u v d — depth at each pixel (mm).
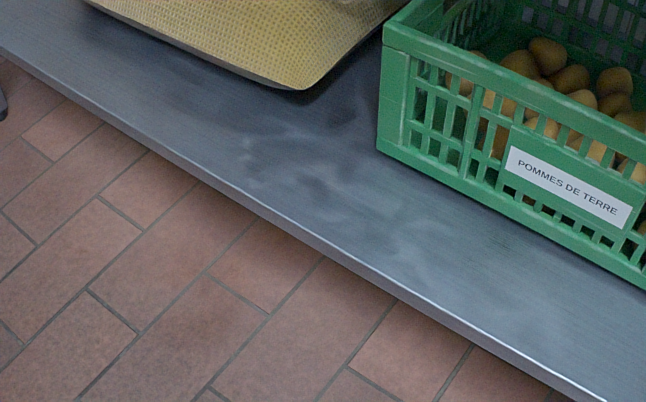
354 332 795
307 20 672
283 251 875
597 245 566
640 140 463
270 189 655
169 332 794
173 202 932
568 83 688
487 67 516
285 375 757
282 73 674
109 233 895
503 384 744
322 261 864
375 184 658
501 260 596
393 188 655
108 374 754
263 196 649
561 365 524
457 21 682
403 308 816
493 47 787
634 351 529
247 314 812
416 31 546
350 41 713
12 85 1123
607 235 547
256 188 656
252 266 859
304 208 639
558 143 524
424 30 610
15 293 827
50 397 730
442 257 600
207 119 723
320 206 640
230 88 758
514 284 579
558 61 703
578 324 550
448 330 794
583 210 547
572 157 518
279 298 827
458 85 554
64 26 861
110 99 750
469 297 571
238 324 802
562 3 917
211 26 701
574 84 688
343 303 822
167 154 705
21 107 1080
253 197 649
